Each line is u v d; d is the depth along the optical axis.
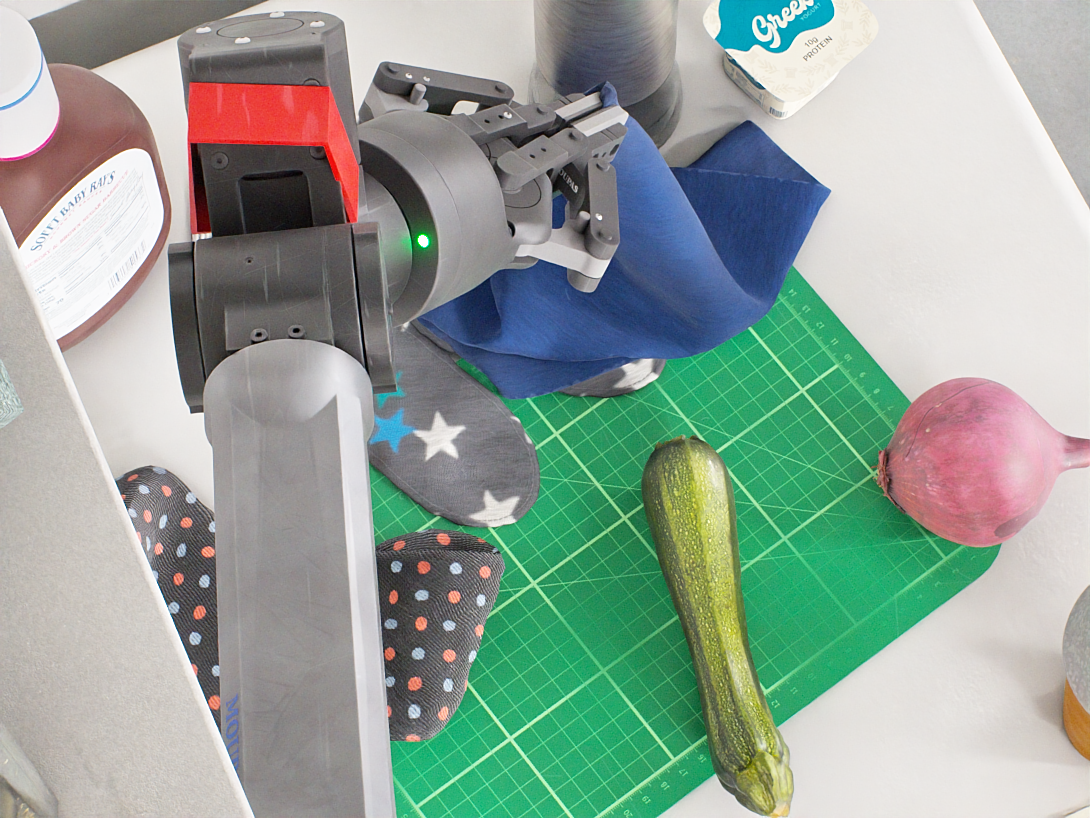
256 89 1.012
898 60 1.402
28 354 0.581
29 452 0.574
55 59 1.476
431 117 1.124
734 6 1.354
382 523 1.322
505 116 1.183
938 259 1.366
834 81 1.399
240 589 0.907
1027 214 1.374
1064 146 2.335
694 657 1.277
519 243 1.140
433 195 1.092
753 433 1.334
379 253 0.986
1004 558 1.315
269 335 0.966
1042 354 1.349
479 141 1.167
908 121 1.391
